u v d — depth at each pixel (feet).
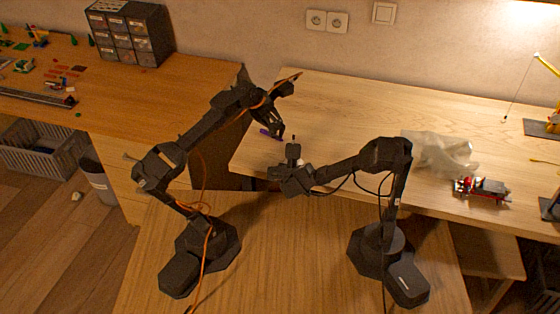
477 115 5.379
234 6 5.901
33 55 6.683
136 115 5.591
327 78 6.002
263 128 5.268
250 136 5.167
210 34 6.344
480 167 4.744
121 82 6.127
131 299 4.103
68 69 6.387
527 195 4.450
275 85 3.877
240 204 4.907
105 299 6.390
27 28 6.703
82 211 7.578
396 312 3.970
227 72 6.264
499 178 4.624
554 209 4.282
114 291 6.480
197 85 6.045
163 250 4.487
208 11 6.082
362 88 5.822
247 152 4.971
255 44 6.225
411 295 3.897
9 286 6.565
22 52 6.752
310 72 6.114
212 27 6.249
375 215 4.766
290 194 3.947
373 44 5.663
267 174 4.341
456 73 5.589
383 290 3.832
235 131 7.027
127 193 6.469
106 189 7.242
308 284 4.185
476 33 5.157
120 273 6.695
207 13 6.110
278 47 6.142
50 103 5.765
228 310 4.010
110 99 5.845
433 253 4.410
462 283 4.167
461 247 5.206
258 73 6.573
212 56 6.617
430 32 5.320
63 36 7.091
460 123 5.276
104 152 5.896
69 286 6.550
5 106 5.772
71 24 7.048
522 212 4.296
